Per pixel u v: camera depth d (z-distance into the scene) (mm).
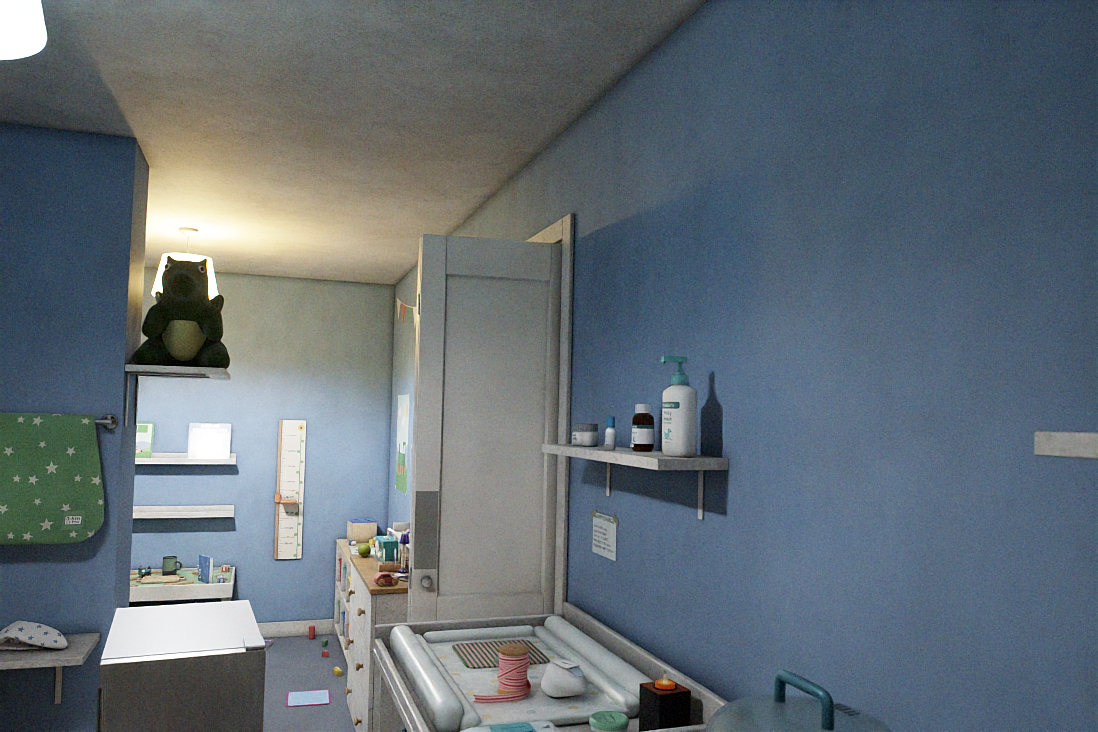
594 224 2237
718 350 1604
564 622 2122
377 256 4598
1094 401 872
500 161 2813
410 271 5047
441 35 1877
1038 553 928
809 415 1330
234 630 2255
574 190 2393
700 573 1636
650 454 1650
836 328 1275
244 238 4184
